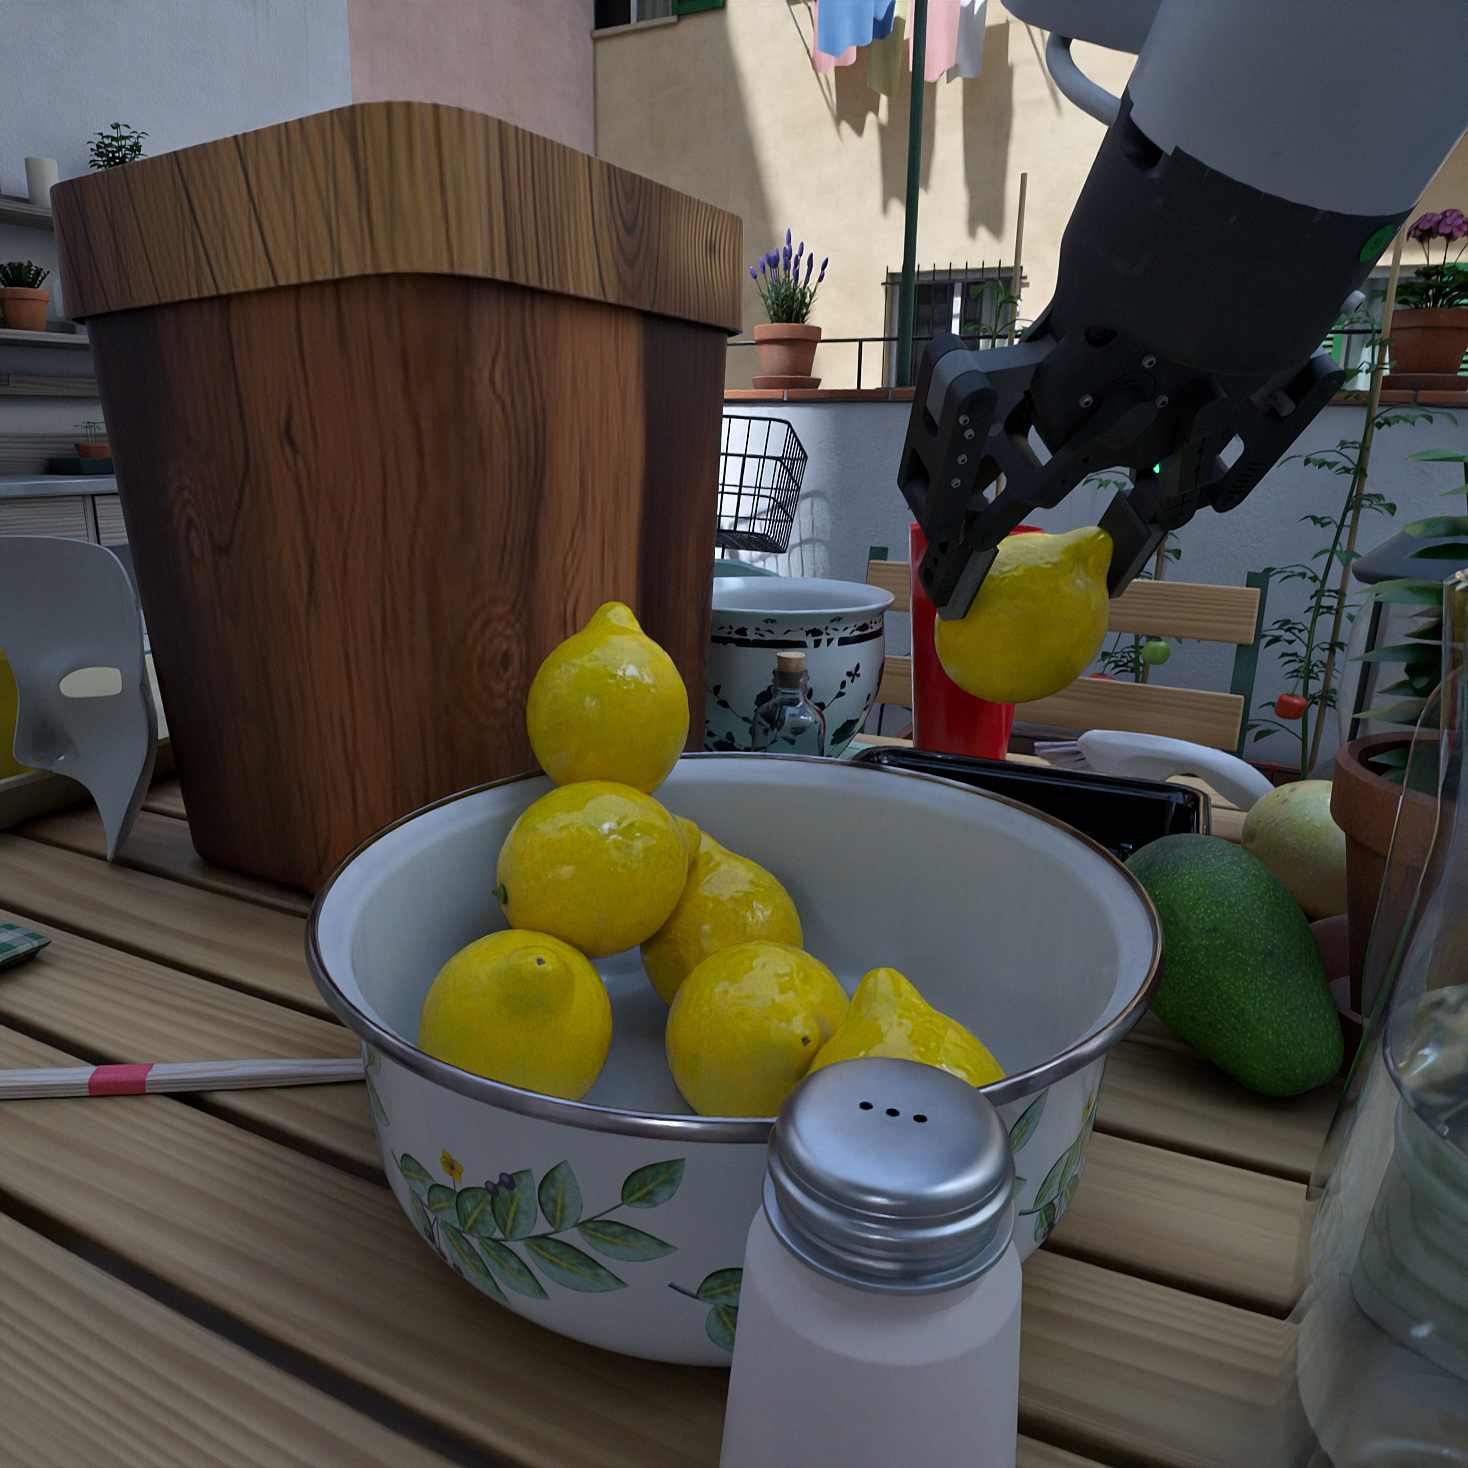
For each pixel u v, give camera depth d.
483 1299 0.257
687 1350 0.220
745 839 0.417
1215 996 0.337
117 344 0.434
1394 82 0.196
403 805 0.424
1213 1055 0.344
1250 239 0.227
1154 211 0.235
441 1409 0.227
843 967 0.410
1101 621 0.357
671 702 0.363
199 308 0.403
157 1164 0.302
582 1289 0.219
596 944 0.328
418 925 0.338
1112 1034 0.221
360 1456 0.214
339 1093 0.339
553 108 7.857
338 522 0.397
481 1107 0.216
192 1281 0.260
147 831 0.562
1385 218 0.223
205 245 0.383
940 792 0.385
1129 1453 0.220
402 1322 0.250
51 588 0.546
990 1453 0.156
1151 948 0.263
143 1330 0.244
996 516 0.315
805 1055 0.280
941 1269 0.148
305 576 0.415
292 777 0.456
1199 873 0.352
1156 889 0.357
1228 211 0.224
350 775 0.436
